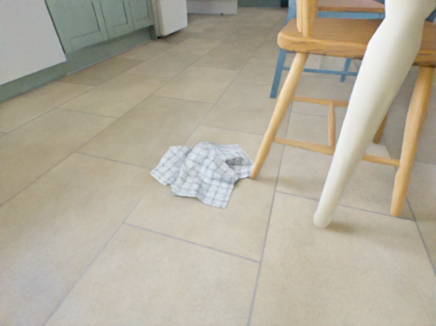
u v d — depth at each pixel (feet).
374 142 3.318
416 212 2.385
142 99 4.548
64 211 2.431
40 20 4.669
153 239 2.168
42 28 4.733
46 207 2.474
